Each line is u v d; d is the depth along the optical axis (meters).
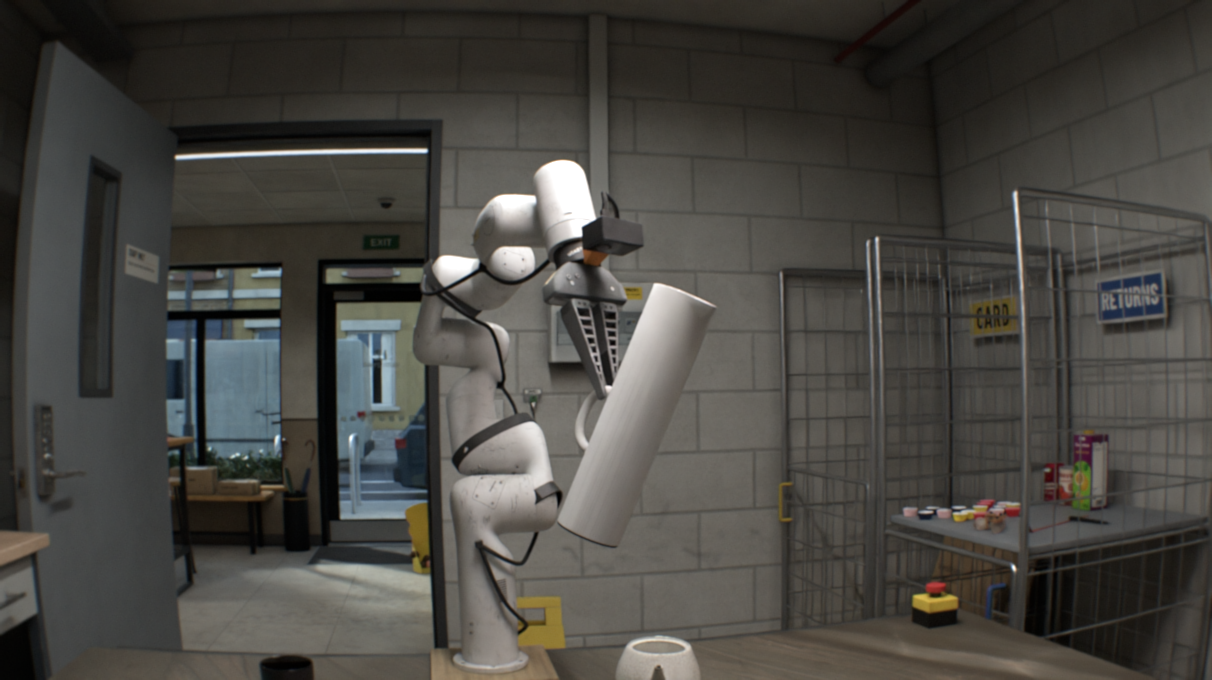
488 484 1.413
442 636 2.803
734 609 3.028
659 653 1.378
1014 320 2.757
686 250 3.024
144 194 2.393
